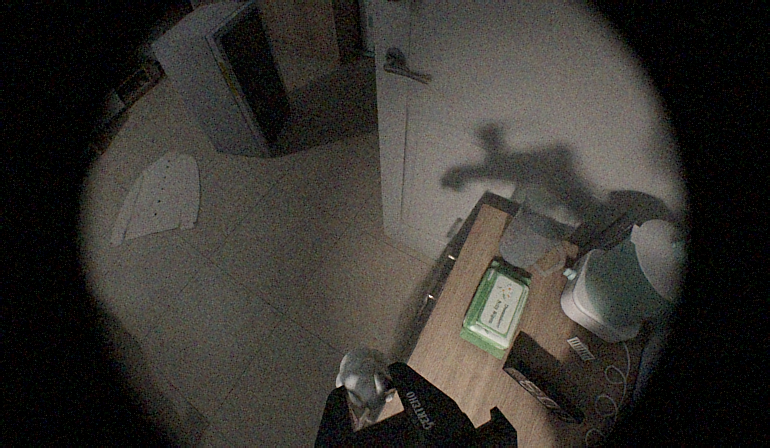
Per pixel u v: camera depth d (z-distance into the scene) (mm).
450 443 147
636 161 522
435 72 632
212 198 1707
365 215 1610
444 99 678
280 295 1380
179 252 1516
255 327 1300
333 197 1682
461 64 583
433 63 616
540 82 522
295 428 1081
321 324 1304
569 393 496
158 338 1266
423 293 1368
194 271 1454
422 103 723
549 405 466
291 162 1839
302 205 1657
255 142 1734
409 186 1060
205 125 1668
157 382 1156
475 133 710
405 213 1237
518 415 483
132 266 1473
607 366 514
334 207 1644
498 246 666
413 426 99
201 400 1127
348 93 2212
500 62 535
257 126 1633
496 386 513
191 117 2158
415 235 1340
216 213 1647
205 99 1473
